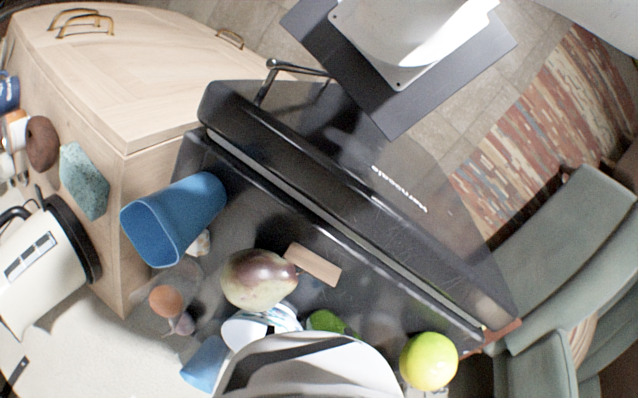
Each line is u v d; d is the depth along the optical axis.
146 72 0.308
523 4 0.585
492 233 1.058
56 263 0.244
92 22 0.336
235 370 0.055
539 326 0.535
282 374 0.070
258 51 0.938
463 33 0.175
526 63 0.700
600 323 0.640
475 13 0.163
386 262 0.279
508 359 0.589
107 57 0.275
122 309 0.389
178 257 0.184
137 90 0.271
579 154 0.769
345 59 0.277
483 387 0.917
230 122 0.232
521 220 0.989
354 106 0.611
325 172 0.234
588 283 0.444
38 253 0.219
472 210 1.035
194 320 0.427
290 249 0.264
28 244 0.208
